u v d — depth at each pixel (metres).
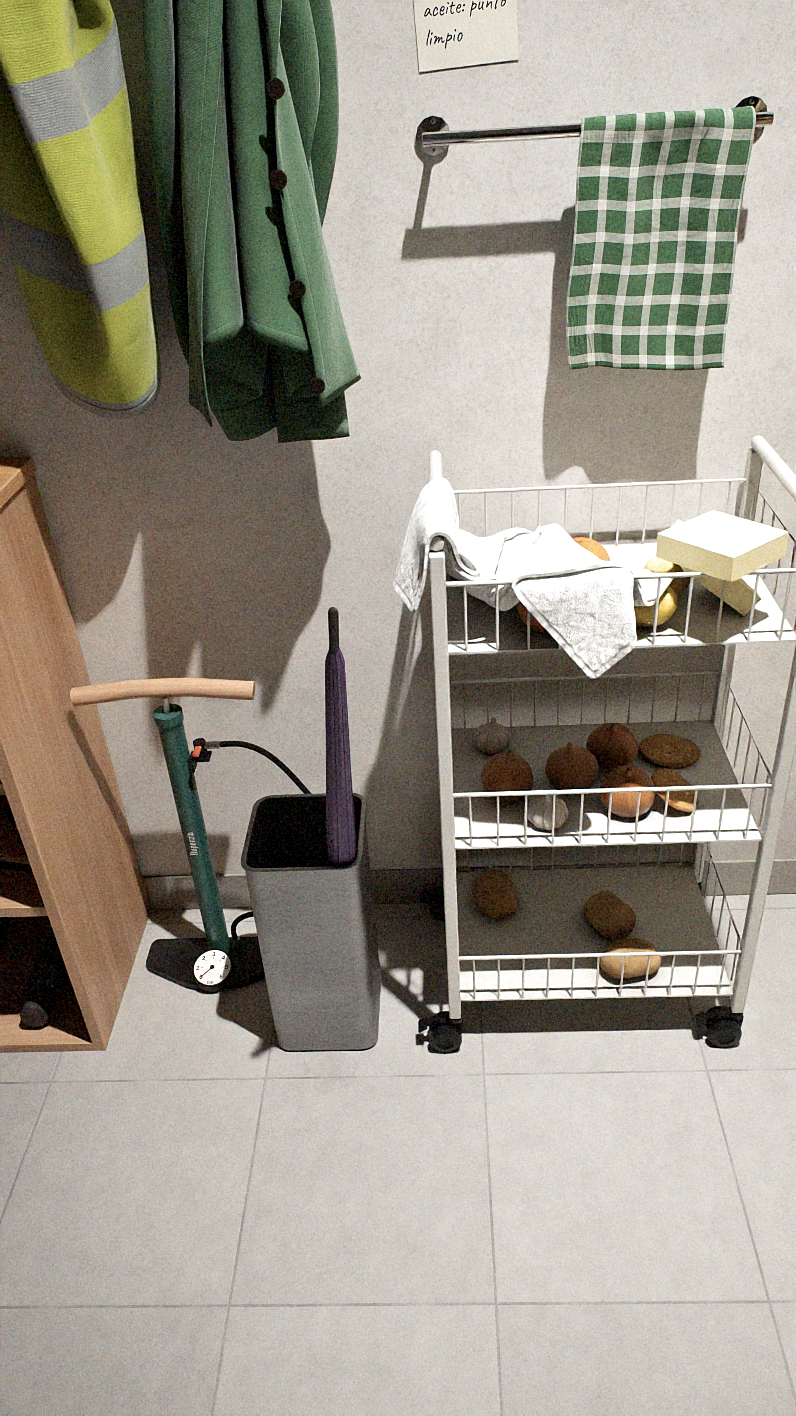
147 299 1.154
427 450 1.360
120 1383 1.184
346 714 1.110
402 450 1.360
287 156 1.037
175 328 1.278
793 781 1.656
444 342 1.281
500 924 1.632
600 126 1.093
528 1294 1.243
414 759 1.646
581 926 1.619
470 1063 1.528
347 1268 1.281
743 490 1.352
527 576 1.103
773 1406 1.128
